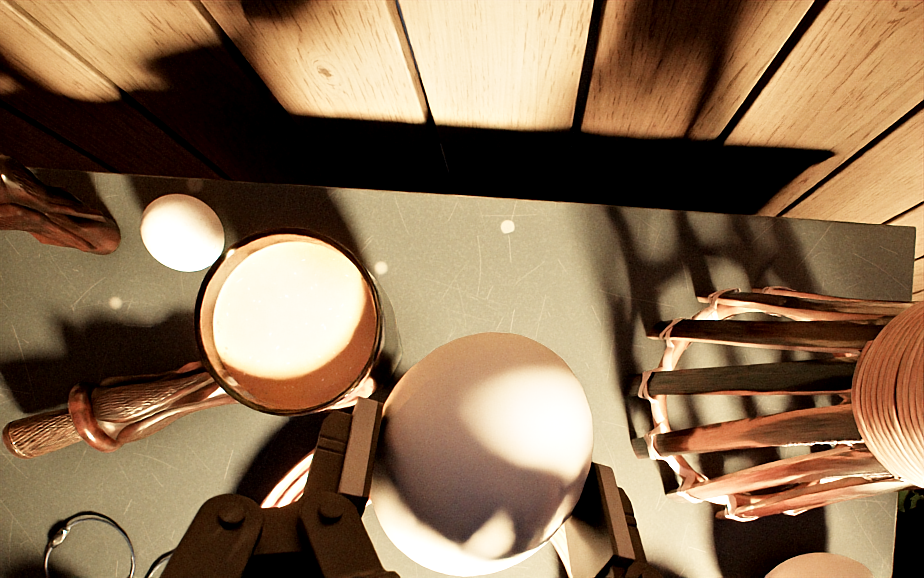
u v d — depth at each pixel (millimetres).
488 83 381
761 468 282
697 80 365
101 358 382
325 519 129
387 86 391
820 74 351
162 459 385
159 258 351
